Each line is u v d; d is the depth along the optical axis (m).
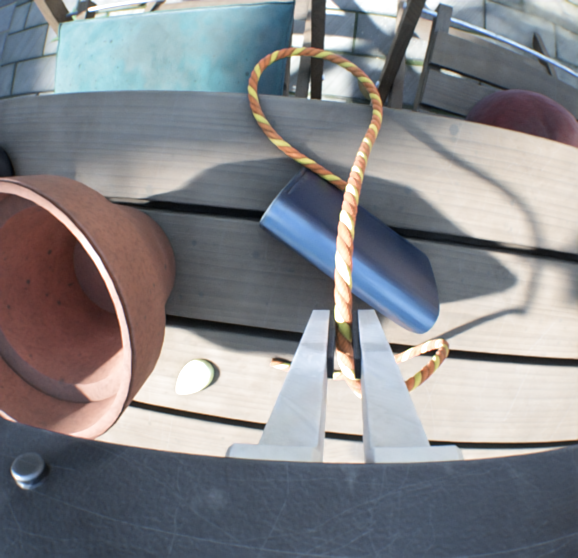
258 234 0.269
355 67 0.251
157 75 0.463
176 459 0.050
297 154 0.244
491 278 0.264
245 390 0.302
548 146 0.236
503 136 0.238
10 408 0.188
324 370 0.104
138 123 0.255
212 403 0.308
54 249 0.253
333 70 0.894
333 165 0.253
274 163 0.256
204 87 0.468
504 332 0.273
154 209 0.280
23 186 0.144
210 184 0.263
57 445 0.051
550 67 0.736
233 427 0.313
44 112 0.257
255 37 0.455
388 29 0.856
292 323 0.284
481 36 0.837
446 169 0.247
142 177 0.265
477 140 0.241
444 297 0.270
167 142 0.257
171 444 0.324
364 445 0.092
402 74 0.643
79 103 0.254
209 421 0.315
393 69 0.576
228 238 0.271
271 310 0.283
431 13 0.471
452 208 0.254
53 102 0.254
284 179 0.258
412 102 0.899
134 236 0.181
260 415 0.307
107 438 0.330
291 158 0.254
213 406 0.309
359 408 0.298
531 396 0.285
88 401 0.212
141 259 0.178
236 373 0.299
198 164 0.260
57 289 0.260
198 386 0.295
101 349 0.245
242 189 0.262
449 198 0.252
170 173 0.263
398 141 0.246
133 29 0.456
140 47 0.455
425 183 0.251
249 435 0.313
